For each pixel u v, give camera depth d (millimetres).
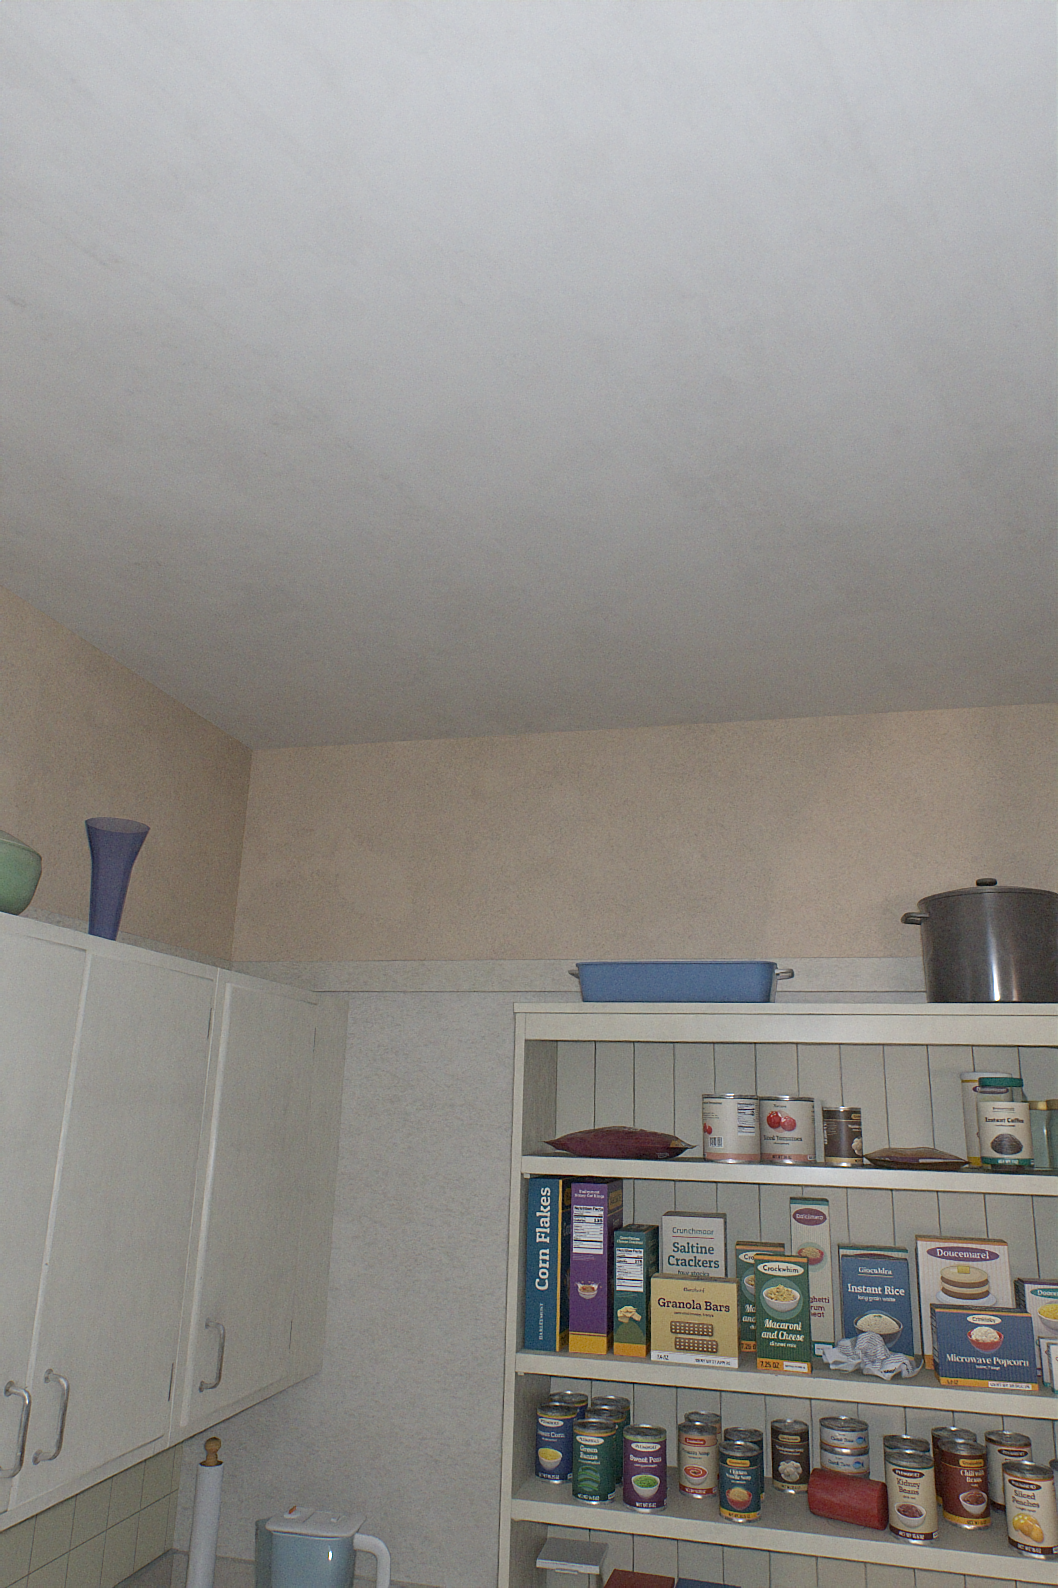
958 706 2306
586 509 1596
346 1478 2194
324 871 2577
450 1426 2172
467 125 980
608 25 887
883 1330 1910
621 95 947
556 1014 2058
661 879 2373
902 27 881
